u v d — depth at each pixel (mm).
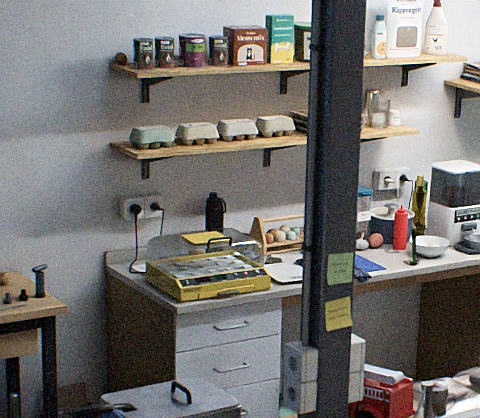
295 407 3465
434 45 5762
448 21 5975
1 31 4793
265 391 5180
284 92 5560
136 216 5232
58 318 5223
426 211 6165
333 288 3398
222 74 5369
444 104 6086
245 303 4994
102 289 5303
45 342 4744
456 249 5743
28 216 5039
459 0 5981
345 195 3343
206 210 5362
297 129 5566
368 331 6172
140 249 5336
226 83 5391
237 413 3452
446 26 5745
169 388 3528
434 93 6035
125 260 5309
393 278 5386
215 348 4990
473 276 5962
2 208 4970
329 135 3269
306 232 3364
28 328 4693
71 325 5264
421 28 5706
